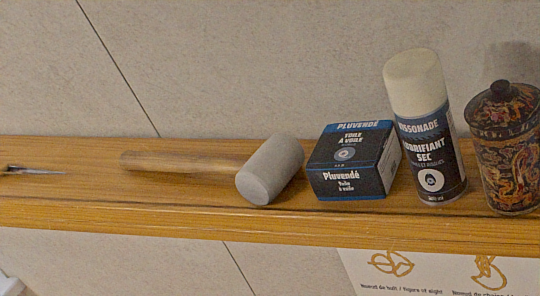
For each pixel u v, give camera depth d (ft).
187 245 4.621
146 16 3.371
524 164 2.656
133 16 3.396
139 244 4.783
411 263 4.029
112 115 3.936
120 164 3.713
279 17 3.138
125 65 3.636
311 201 3.223
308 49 3.208
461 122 3.233
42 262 5.346
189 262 4.759
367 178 3.034
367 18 3.004
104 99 3.864
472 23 2.874
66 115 4.056
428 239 2.856
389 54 3.094
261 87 3.454
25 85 3.982
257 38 3.255
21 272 5.552
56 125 4.146
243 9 3.169
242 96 3.534
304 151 3.507
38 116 4.138
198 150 3.741
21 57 3.834
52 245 5.126
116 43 3.550
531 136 2.593
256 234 3.182
